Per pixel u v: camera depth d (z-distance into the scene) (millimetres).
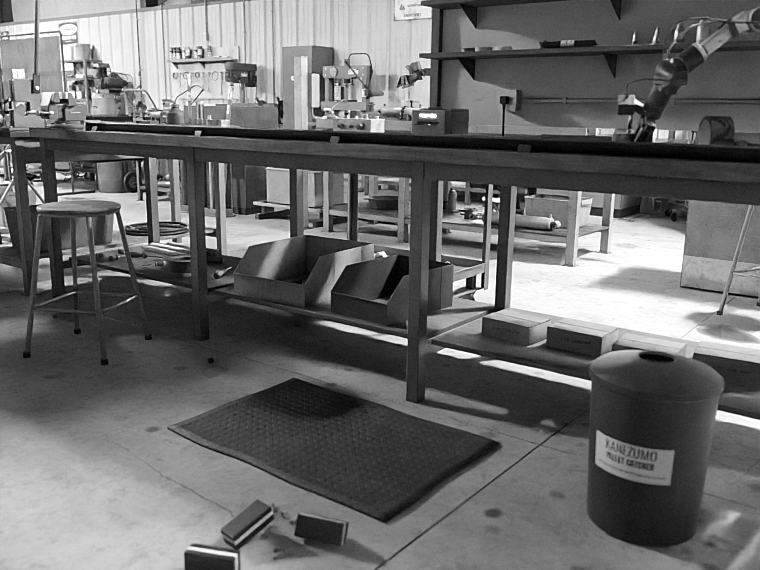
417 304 2642
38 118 4184
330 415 2585
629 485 1824
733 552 1828
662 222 7218
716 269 4406
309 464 2230
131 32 12451
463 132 3068
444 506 2022
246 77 10645
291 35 10387
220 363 3119
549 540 1869
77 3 13723
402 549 1828
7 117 5928
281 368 3071
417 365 2688
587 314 3938
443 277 3116
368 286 3230
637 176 2112
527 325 2676
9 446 2342
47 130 3810
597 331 2600
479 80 3118
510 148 2333
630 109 2150
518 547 1837
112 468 2209
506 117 3074
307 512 1983
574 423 2568
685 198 2045
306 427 2486
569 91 2897
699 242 4439
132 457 2280
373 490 2083
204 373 3001
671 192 2064
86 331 3534
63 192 9028
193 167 3236
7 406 2650
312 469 2199
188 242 5853
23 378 2921
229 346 3341
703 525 1945
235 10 10968
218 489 2096
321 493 2063
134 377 2947
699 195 2022
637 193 2120
